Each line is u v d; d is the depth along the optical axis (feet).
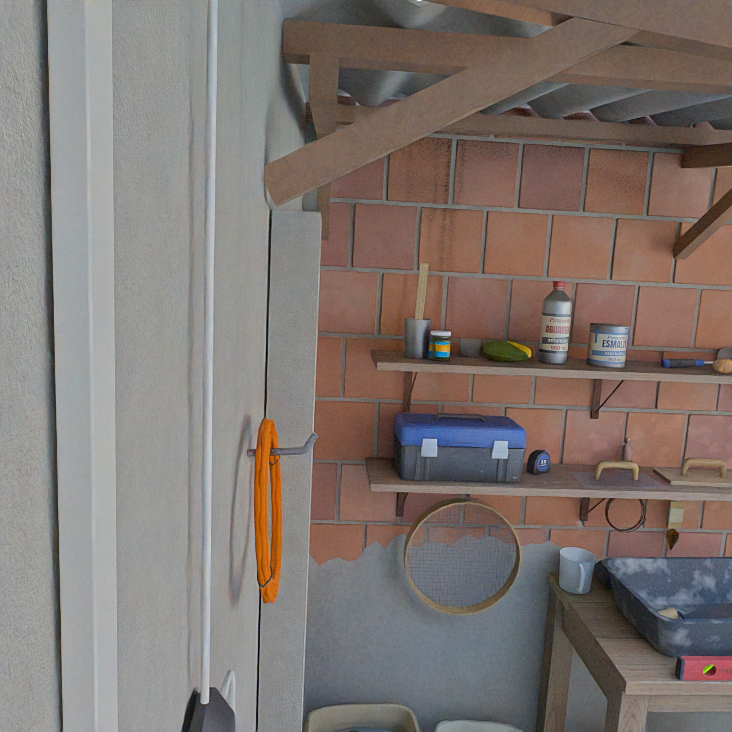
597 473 6.329
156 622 1.028
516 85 2.508
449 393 6.670
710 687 5.238
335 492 6.768
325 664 7.032
